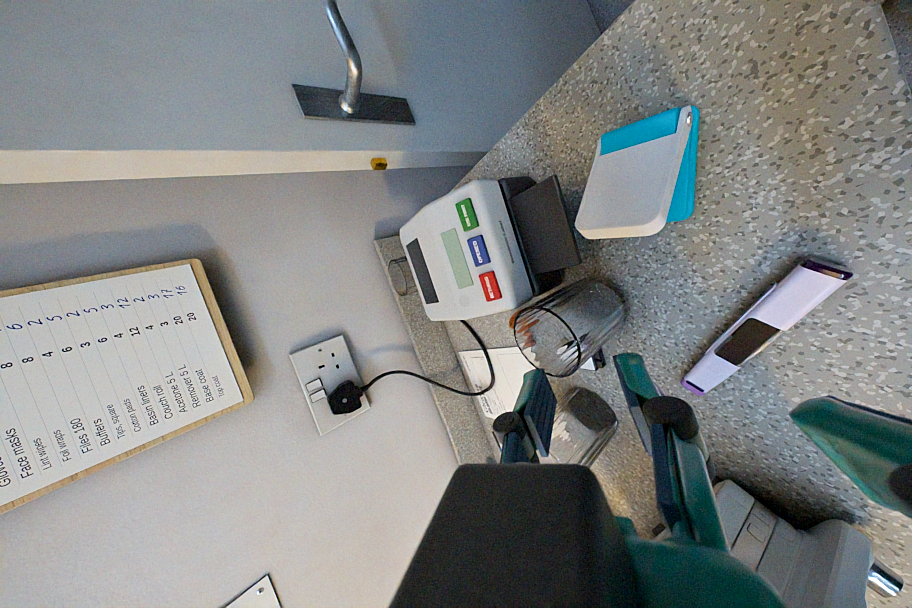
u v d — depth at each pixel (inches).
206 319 14.12
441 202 9.90
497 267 9.46
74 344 11.66
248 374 15.44
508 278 9.46
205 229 15.62
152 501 12.68
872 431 2.28
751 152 6.38
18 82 7.54
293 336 16.97
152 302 13.17
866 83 5.02
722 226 7.17
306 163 12.09
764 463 8.04
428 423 20.65
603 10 34.34
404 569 17.87
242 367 14.59
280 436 15.69
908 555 6.39
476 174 13.86
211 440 14.12
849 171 5.44
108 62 8.65
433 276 11.44
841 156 5.46
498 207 9.58
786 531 7.27
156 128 8.92
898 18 20.51
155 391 12.67
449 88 17.05
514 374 16.45
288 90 11.55
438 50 17.31
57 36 8.16
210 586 13.15
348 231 20.11
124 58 8.89
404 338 20.89
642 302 9.37
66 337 11.58
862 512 6.76
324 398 16.94
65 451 11.03
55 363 11.30
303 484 15.84
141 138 8.66
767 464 7.99
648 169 6.38
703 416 8.96
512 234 9.83
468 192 9.33
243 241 16.49
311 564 15.36
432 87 16.26
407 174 23.91
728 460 8.78
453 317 11.18
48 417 10.96
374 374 19.18
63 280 12.49
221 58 10.44
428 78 16.25
